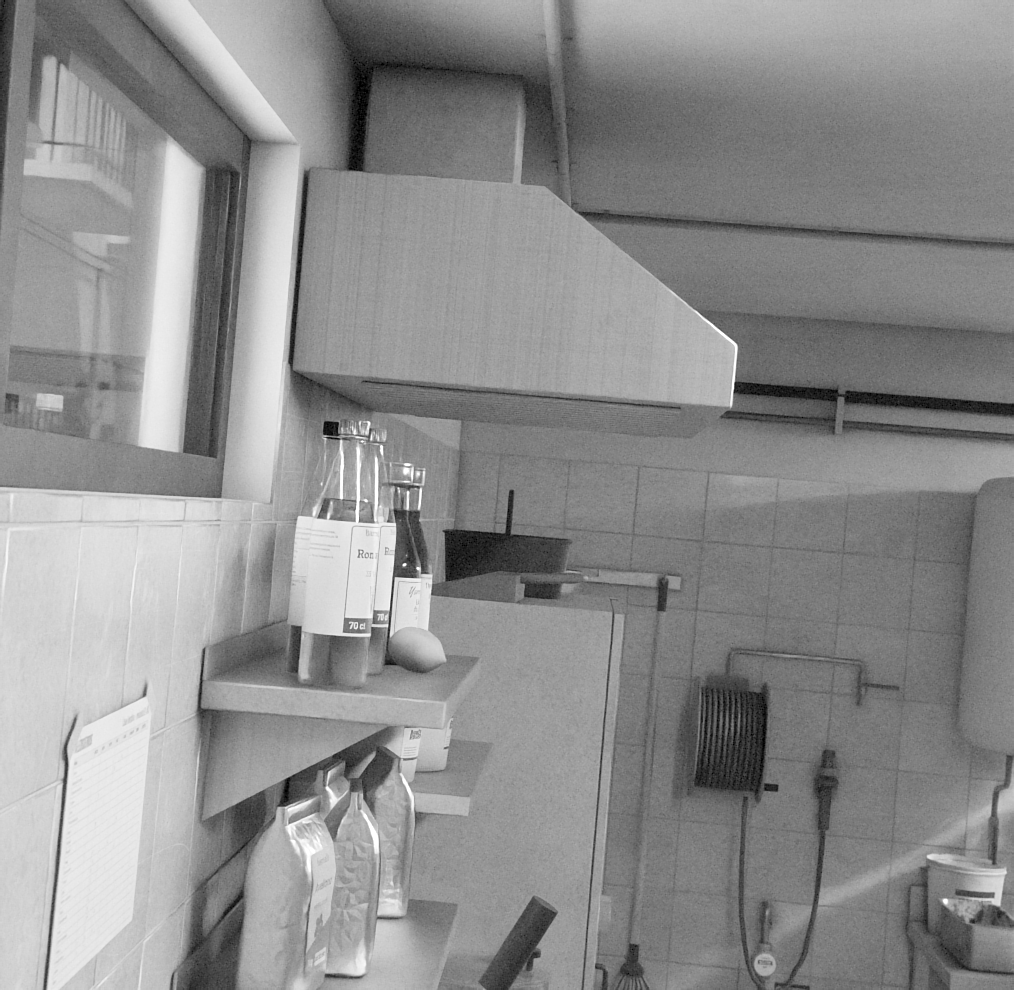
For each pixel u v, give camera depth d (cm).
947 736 603.8
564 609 377.2
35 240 176.4
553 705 377.1
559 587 410.3
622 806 607.3
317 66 270.3
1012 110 302.3
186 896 225.1
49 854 164.2
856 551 605.3
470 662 278.1
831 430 606.4
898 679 604.5
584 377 263.5
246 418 261.1
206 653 220.8
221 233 255.6
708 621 606.8
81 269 192.1
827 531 605.7
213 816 237.4
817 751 605.2
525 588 409.1
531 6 263.2
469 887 377.4
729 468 607.4
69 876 169.4
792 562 606.0
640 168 374.9
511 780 377.3
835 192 383.9
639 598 607.6
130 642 185.4
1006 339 604.6
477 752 347.9
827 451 606.3
